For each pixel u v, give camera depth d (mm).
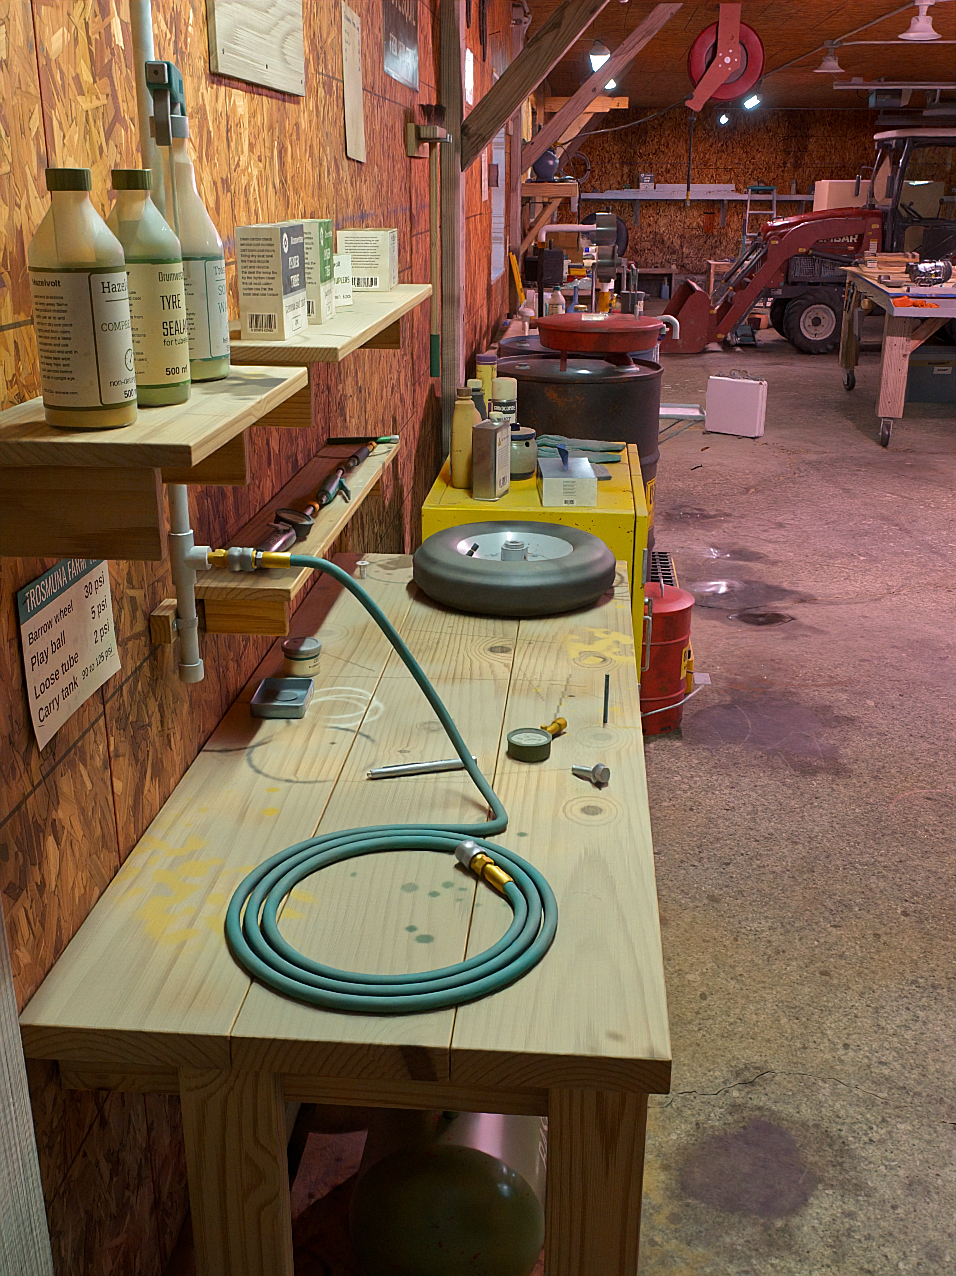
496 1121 1470
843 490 6999
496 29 6222
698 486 7068
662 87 13979
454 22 3962
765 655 4559
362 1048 1102
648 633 3226
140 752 1438
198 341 1193
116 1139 1401
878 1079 2411
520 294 7777
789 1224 2075
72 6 1186
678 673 3869
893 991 2673
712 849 3235
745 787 3567
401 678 1900
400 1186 1397
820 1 7190
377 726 1733
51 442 941
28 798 1146
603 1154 1157
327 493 2022
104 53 1267
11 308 1081
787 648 4629
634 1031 1116
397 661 1967
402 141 3262
